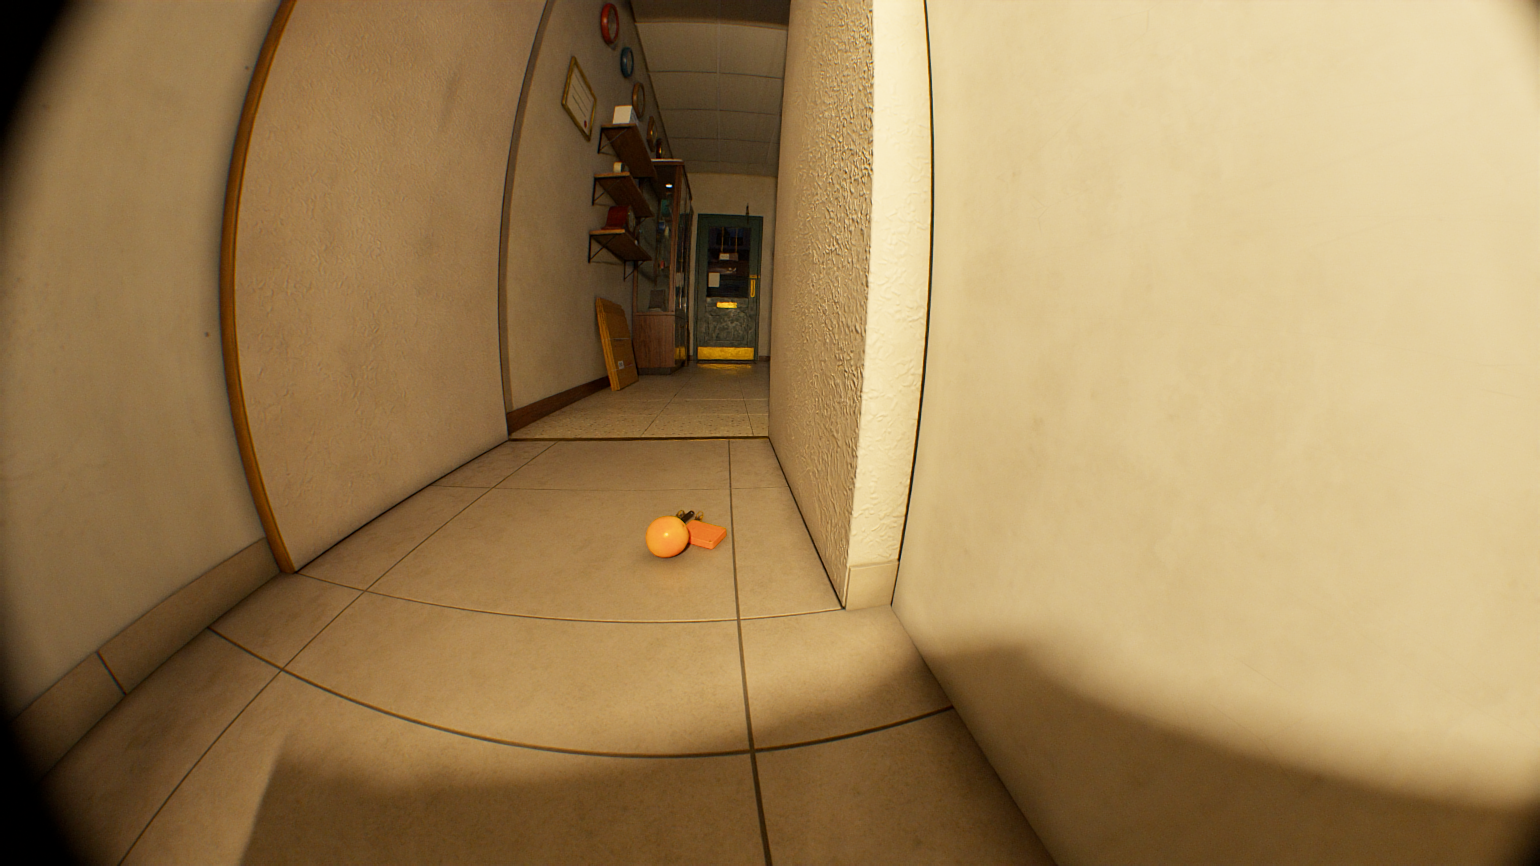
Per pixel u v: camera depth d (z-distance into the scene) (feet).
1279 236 0.214
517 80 2.314
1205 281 0.341
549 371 4.741
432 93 1.354
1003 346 0.837
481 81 1.819
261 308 0.613
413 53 0.992
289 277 0.752
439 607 1.054
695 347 16.344
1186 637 0.350
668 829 0.553
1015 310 0.784
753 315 16.555
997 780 0.677
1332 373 0.176
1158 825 0.257
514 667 0.918
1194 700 0.302
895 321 1.207
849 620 1.395
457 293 2.375
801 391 2.278
